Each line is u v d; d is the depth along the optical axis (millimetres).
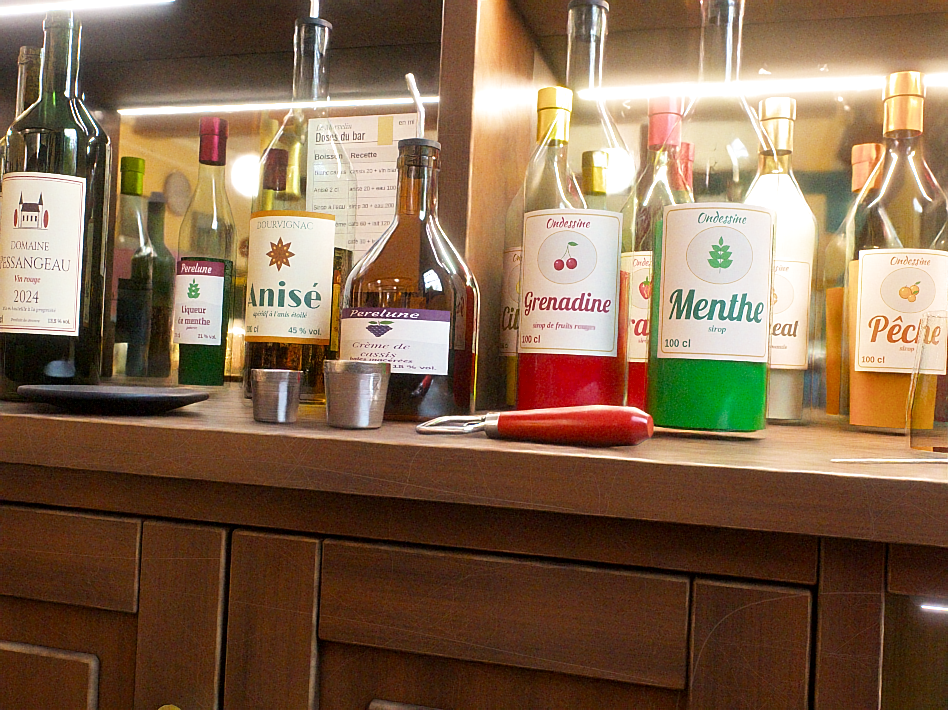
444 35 838
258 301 725
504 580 489
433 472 475
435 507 501
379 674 517
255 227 732
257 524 532
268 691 526
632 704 477
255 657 529
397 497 481
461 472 470
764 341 615
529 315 669
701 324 606
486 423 531
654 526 468
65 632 577
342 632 514
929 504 409
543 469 458
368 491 485
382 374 558
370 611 510
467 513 496
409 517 505
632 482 446
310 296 719
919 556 433
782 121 882
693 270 609
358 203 1092
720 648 456
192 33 1076
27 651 578
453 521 498
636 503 445
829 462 476
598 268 653
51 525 571
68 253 680
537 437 518
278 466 500
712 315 604
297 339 716
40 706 573
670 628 464
